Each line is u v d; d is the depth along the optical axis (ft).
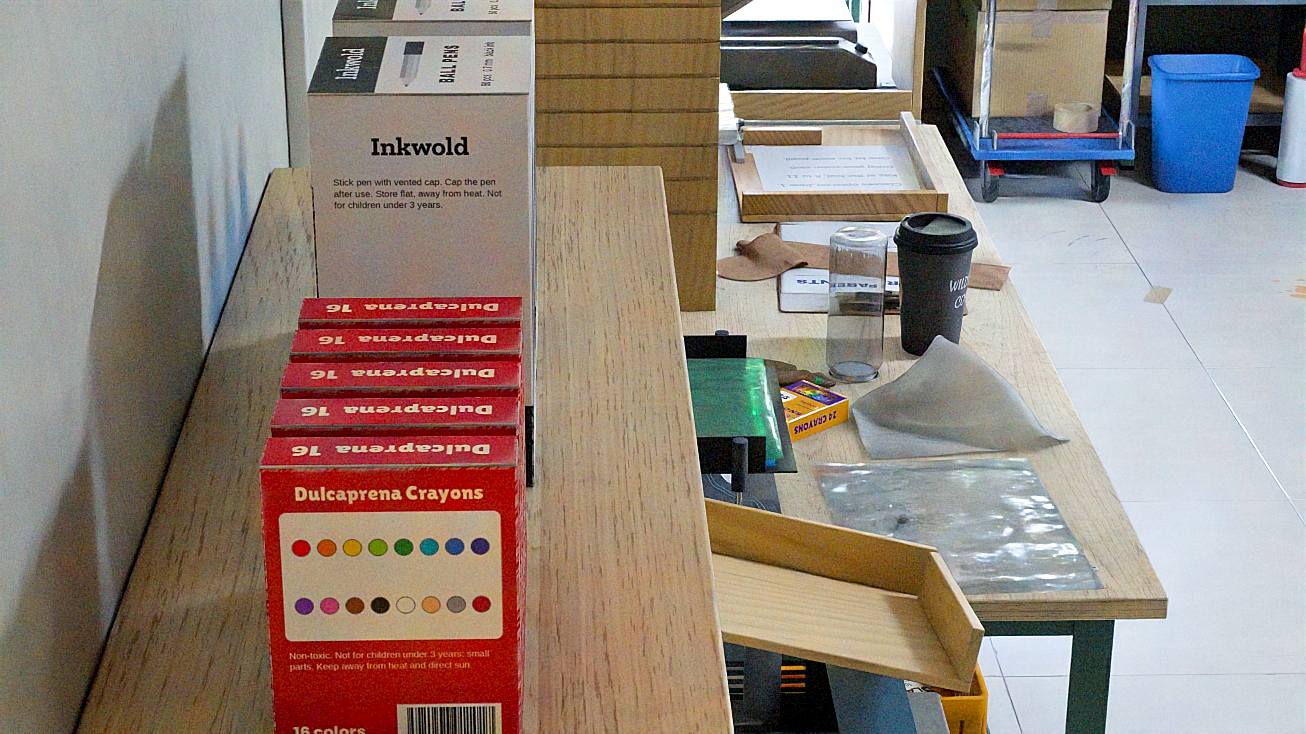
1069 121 18.741
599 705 2.471
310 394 2.407
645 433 3.097
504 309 2.604
